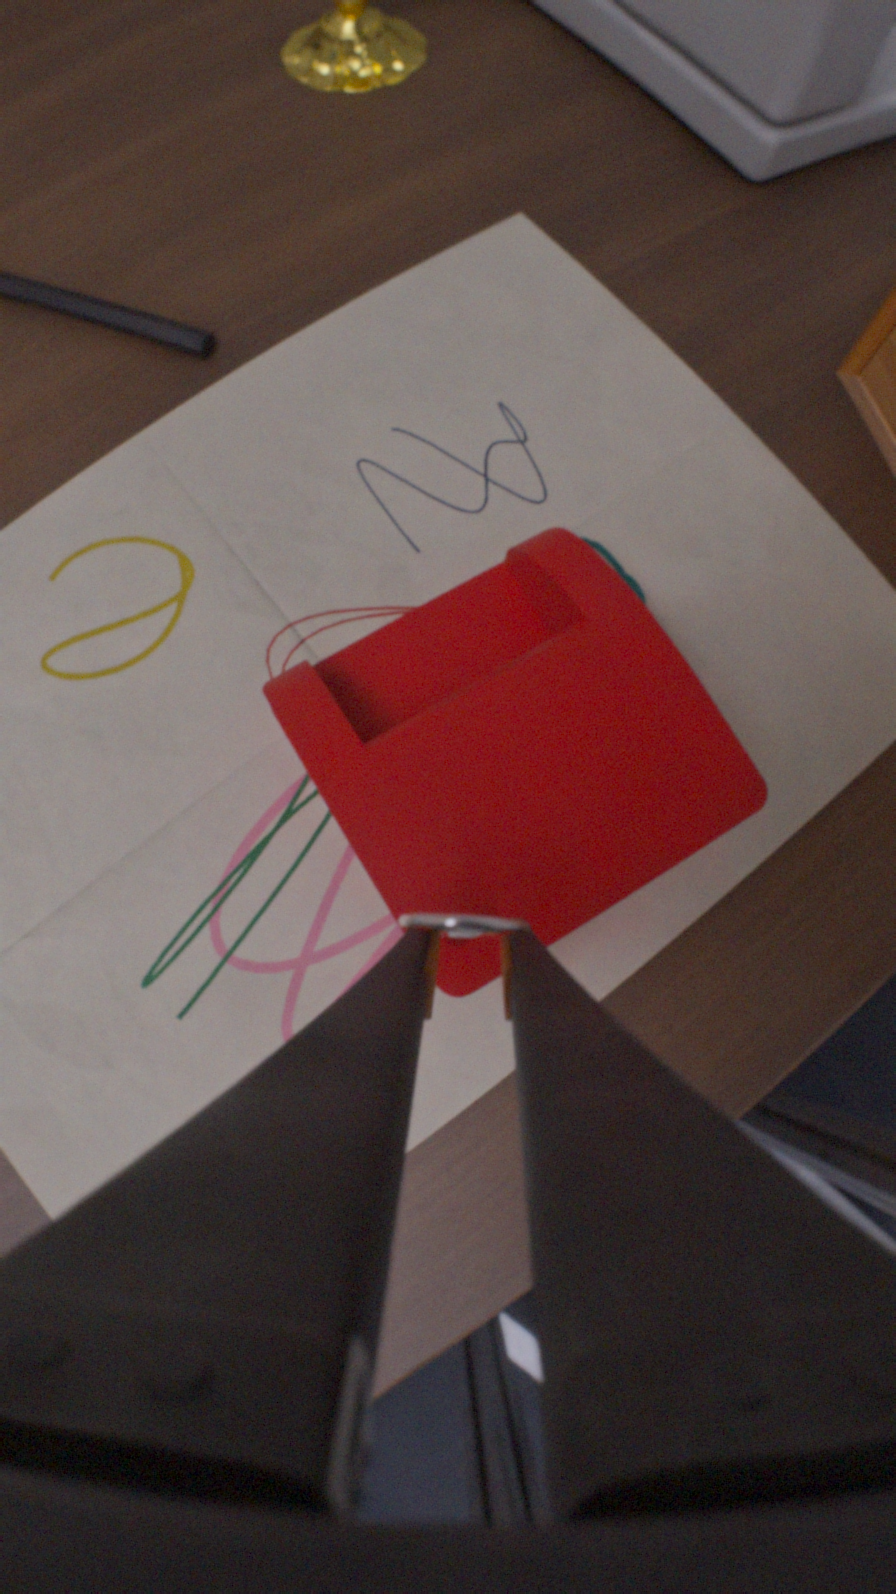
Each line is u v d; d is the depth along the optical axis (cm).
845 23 20.1
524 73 28.4
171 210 26.5
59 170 26.8
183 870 22.5
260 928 22.3
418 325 25.7
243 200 26.6
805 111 23.9
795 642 24.3
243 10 28.9
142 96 27.7
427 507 24.6
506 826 19.3
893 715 24.0
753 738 23.7
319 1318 5.5
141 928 22.1
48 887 22.2
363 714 22.9
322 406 25.1
